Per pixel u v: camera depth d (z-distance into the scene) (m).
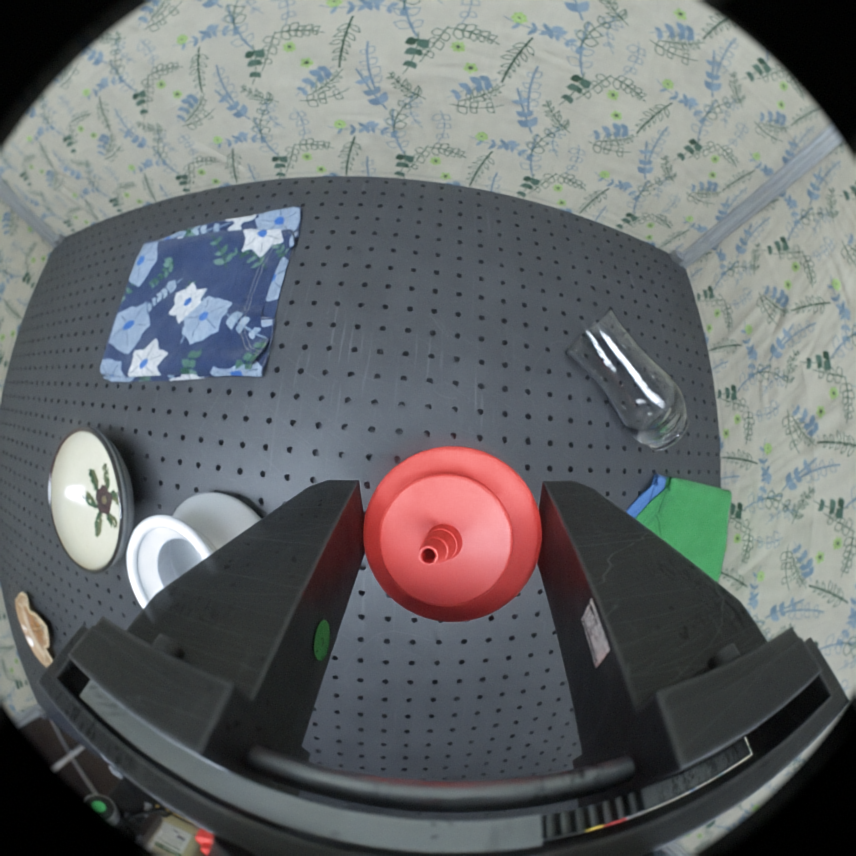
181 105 0.171
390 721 0.249
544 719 0.263
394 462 0.297
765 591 0.214
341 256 0.327
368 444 0.297
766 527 0.242
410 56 0.174
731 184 0.213
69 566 0.220
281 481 0.282
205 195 0.327
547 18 0.106
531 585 0.291
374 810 0.212
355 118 0.256
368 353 0.311
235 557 0.063
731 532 0.303
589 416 0.327
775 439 0.247
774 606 0.190
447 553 0.068
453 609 0.087
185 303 0.290
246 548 0.066
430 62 0.181
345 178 0.350
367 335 0.314
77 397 0.260
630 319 0.359
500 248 0.353
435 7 0.112
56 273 0.276
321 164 0.326
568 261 0.362
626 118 0.200
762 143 0.122
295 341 0.305
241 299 0.302
